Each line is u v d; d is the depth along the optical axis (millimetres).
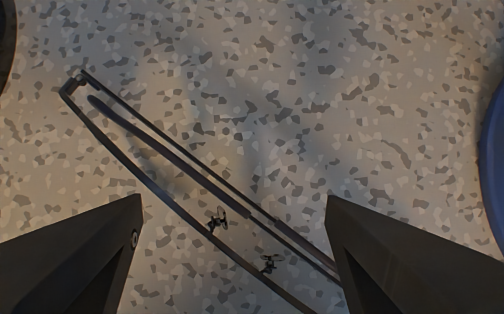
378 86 182
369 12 187
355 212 126
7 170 170
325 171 176
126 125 156
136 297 165
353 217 122
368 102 181
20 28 180
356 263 127
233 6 185
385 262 102
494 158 170
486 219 175
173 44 181
